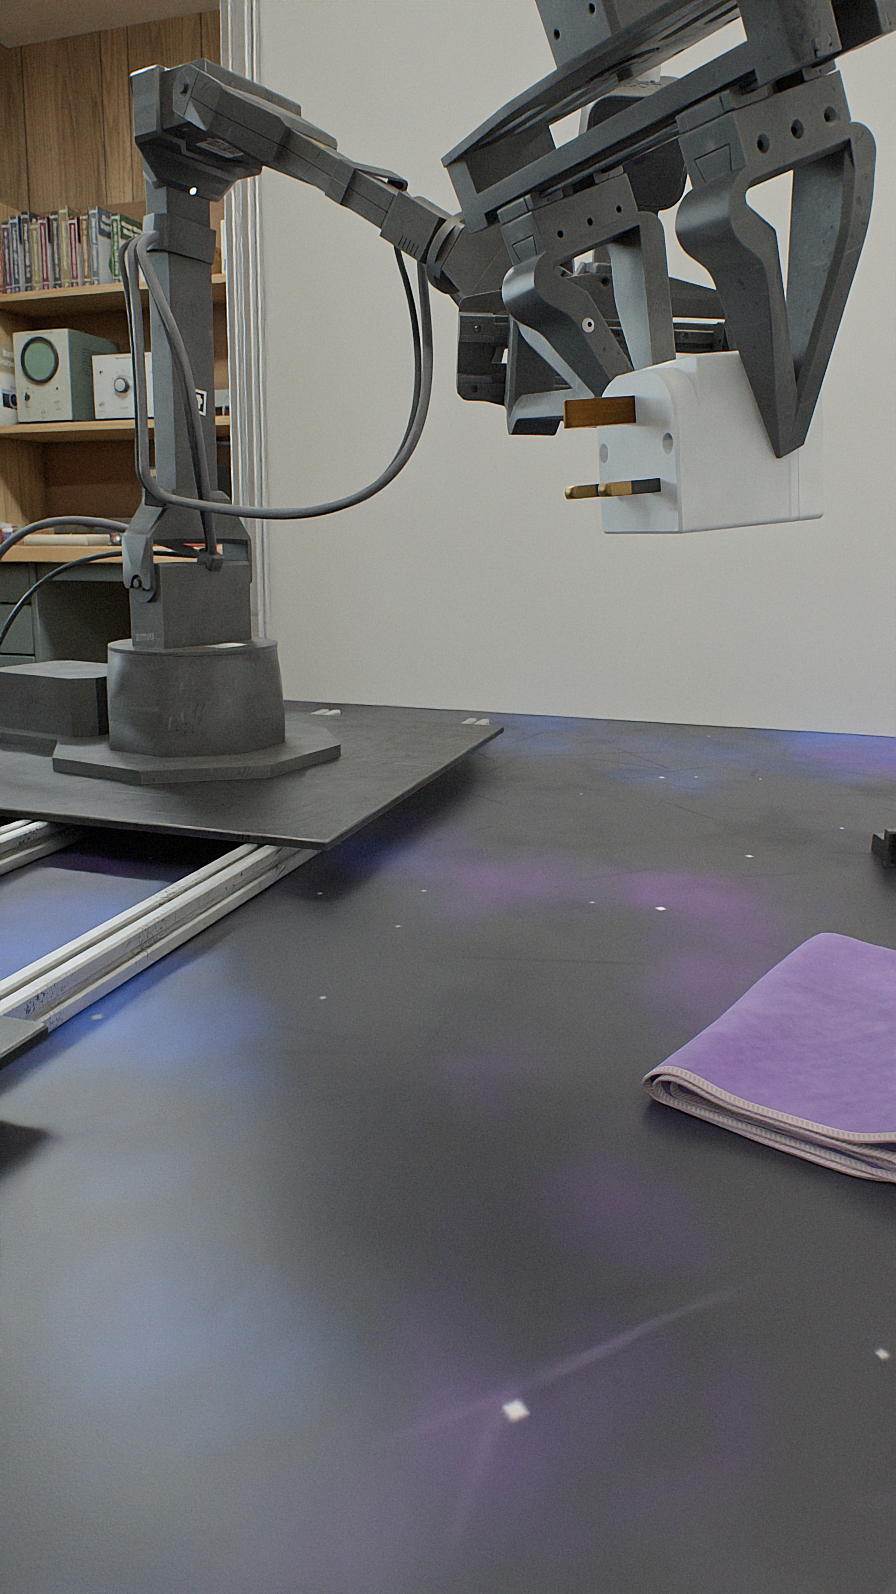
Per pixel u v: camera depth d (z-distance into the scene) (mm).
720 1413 229
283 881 587
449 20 1011
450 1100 360
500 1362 244
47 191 3388
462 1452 219
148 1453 218
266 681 765
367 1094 364
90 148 3309
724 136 246
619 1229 293
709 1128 344
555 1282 271
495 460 1093
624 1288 269
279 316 1130
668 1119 349
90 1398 232
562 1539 199
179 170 691
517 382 444
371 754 797
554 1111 354
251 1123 345
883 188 931
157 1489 209
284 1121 346
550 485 1082
